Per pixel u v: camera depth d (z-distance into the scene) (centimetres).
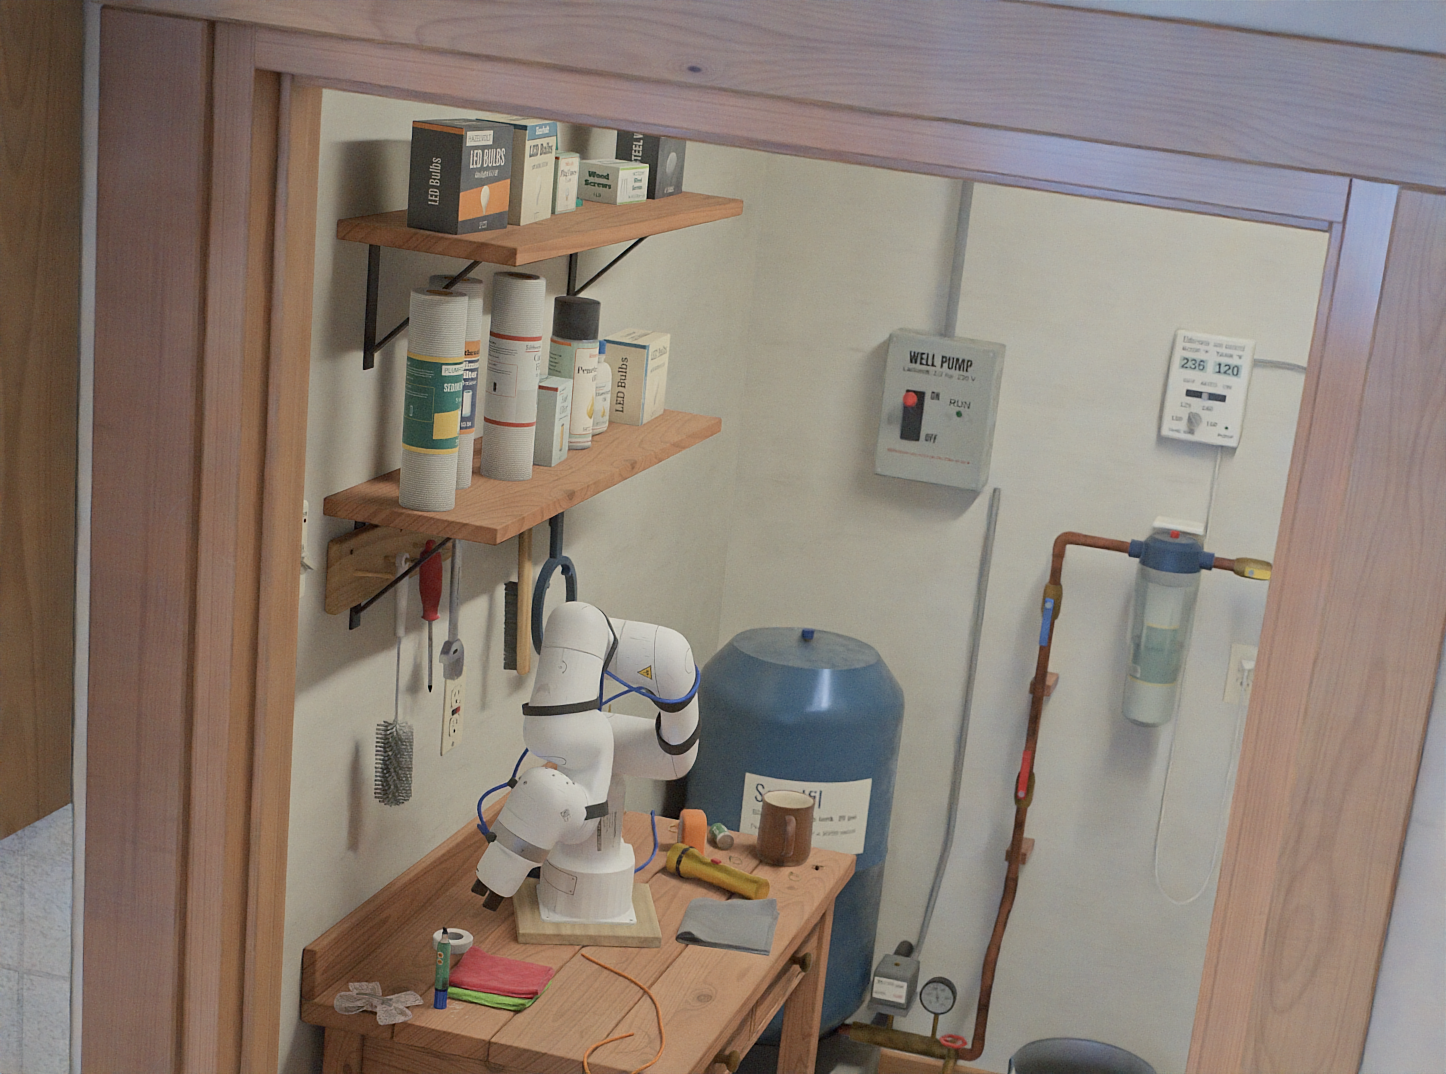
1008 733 452.9
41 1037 214.1
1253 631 437.0
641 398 342.6
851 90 173.8
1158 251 422.3
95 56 188.2
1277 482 428.7
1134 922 457.6
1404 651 176.3
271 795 209.6
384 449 294.7
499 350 295.4
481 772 348.3
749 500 451.7
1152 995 460.8
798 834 362.3
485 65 181.4
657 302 387.5
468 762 342.4
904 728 457.2
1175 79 168.6
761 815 363.8
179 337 191.3
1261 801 183.6
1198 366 422.0
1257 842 184.5
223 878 206.1
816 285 437.6
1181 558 421.3
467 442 291.3
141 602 198.6
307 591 281.0
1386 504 173.6
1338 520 175.0
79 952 211.4
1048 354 431.6
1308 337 420.6
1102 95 170.0
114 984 209.4
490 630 341.3
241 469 195.6
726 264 420.8
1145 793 450.1
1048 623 431.4
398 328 282.5
